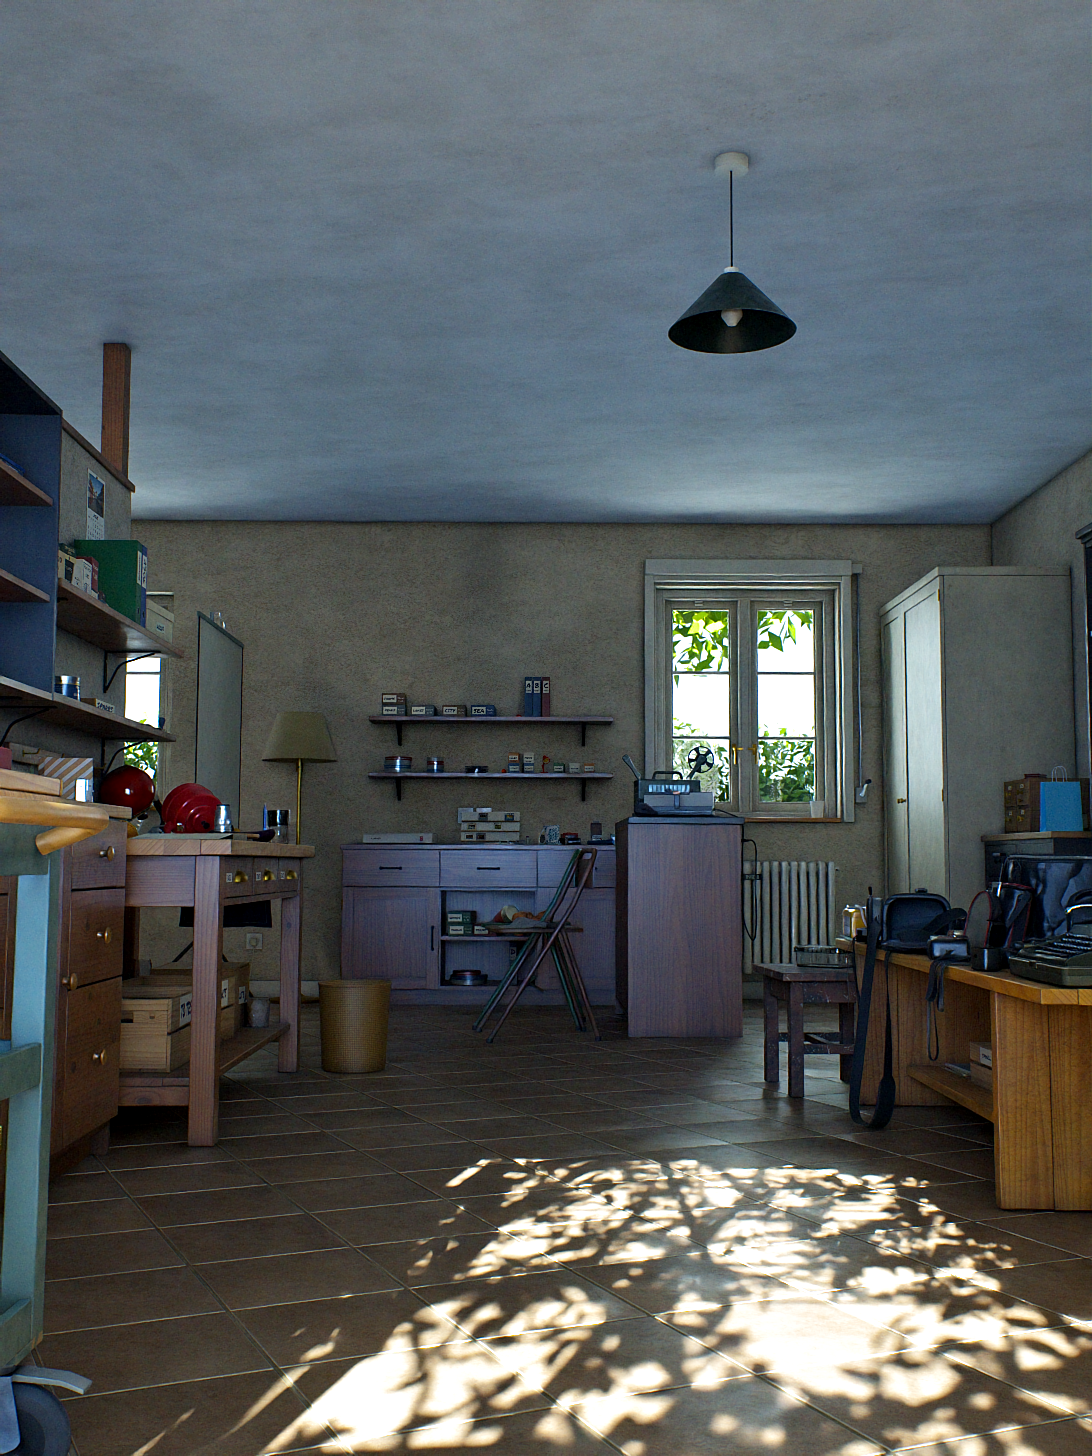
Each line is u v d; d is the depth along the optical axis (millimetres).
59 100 3763
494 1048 5899
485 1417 1983
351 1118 4276
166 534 8311
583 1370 2164
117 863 3745
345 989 5201
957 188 4223
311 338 5430
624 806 8199
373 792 8195
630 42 3480
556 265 4760
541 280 4882
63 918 3319
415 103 3759
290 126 3880
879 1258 2787
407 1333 2330
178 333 5389
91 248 4655
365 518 8246
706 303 3901
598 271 4807
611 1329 2353
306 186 4219
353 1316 2417
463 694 8246
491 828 8029
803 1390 2089
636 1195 3298
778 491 7619
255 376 5856
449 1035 6339
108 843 3665
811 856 8183
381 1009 5253
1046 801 6247
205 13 3375
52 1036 1821
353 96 3728
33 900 1804
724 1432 1934
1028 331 5344
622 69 3597
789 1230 2993
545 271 4808
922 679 7417
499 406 6221
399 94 3717
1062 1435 1938
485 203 4319
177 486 7570
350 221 4445
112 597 4775
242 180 4186
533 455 6962
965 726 7036
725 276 3979
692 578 8262
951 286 4930
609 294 4999
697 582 8310
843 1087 4913
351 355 5608
